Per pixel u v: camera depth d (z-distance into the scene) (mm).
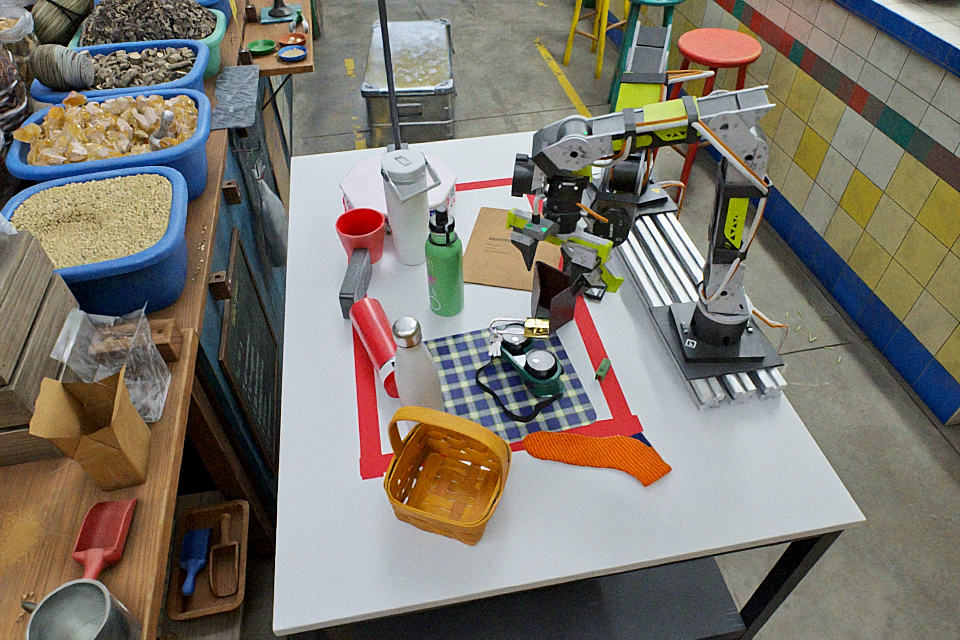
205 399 1279
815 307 2332
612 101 3199
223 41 2169
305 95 3573
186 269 1326
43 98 1568
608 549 969
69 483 964
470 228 1532
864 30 2035
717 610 1368
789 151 2486
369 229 1464
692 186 2885
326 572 952
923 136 1879
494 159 1746
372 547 978
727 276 1044
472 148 1788
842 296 2316
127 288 1178
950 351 1899
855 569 1657
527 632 1344
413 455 1034
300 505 1030
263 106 2242
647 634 1337
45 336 981
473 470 1065
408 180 1268
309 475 1068
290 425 1140
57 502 942
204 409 1263
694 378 1141
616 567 952
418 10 4438
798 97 2388
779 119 2516
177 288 1257
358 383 1204
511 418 1137
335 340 1283
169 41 1781
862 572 1652
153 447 1007
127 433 927
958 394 1894
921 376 2018
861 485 1826
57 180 1296
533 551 969
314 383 1206
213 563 1352
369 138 3232
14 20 1789
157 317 1239
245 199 1861
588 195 1543
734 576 1650
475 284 1392
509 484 1050
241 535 1420
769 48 2511
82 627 812
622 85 1121
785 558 1157
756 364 1159
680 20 3150
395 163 1277
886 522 1746
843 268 2289
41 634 744
